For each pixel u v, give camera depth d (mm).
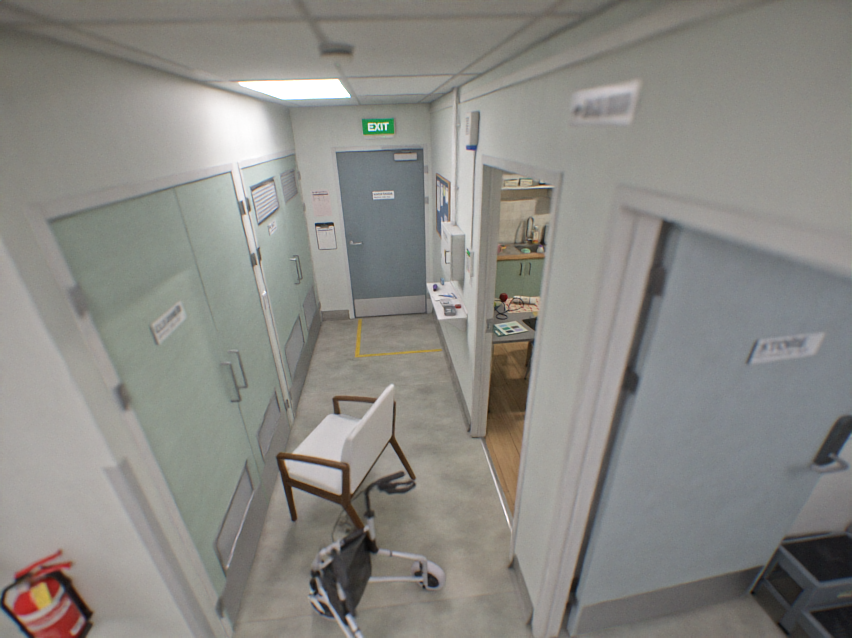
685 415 1333
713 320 1165
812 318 1234
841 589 1778
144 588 1538
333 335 4862
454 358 3827
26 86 1023
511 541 2203
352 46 1326
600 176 1073
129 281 1377
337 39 1232
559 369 1426
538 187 4427
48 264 1051
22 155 997
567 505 1479
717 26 680
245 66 1648
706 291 1112
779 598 1923
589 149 1120
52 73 1109
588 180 1137
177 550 1553
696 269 1072
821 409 1452
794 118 566
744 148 646
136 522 1370
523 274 4599
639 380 1232
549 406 1543
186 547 1606
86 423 1172
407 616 2022
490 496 2664
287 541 2417
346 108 4178
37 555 1403
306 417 3470
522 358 4235
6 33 977
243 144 2646
